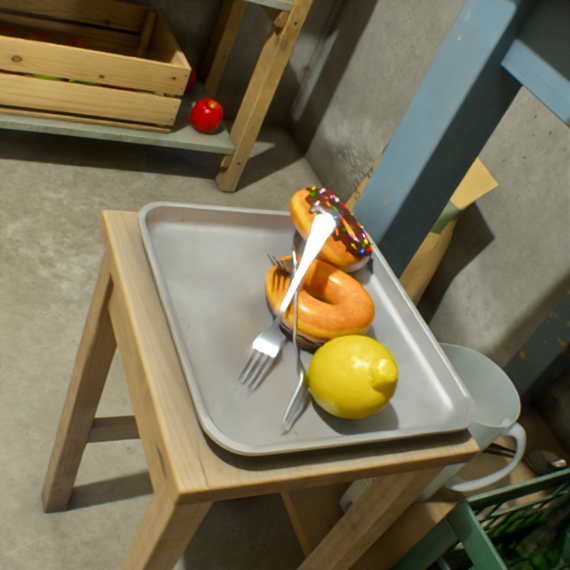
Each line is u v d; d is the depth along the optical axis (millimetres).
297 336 575
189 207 645
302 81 1966
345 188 1793
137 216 641
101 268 662
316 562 732
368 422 551
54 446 852
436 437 571
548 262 1219
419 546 768
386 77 1647
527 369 1155
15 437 988
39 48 1280
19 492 928
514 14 564
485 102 629
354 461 519
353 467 515
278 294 577
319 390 510
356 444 532
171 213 640
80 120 1429
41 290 1221
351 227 692
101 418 839
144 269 590
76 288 1257
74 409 771
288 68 1917
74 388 756
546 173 1225
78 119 1426
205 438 483
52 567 870
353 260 645
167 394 499
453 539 722
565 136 1187
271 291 586
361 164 1732
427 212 717
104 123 1455
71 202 1435
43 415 1034
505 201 1311
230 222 673
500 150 1324
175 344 513
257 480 474
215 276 614
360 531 664
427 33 1516
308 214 636
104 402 1095
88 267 1310
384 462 530
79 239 1359
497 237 1328
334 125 1844
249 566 977
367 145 1711
